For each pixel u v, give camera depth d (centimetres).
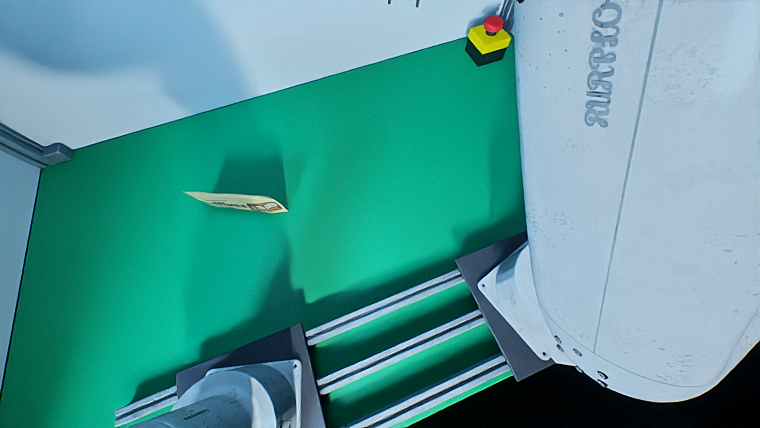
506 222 47.6
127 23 43.1
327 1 50.9
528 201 12.4
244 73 56.5
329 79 63.9
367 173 52.6
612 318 10.9
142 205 50.9
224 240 47.5
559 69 7.7
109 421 36.9
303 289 43.6
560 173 9.4
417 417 36.2
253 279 44.5
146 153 56.0
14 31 39.3
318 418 34.3
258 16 48.8
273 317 42.0
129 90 51.3
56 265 46.4
